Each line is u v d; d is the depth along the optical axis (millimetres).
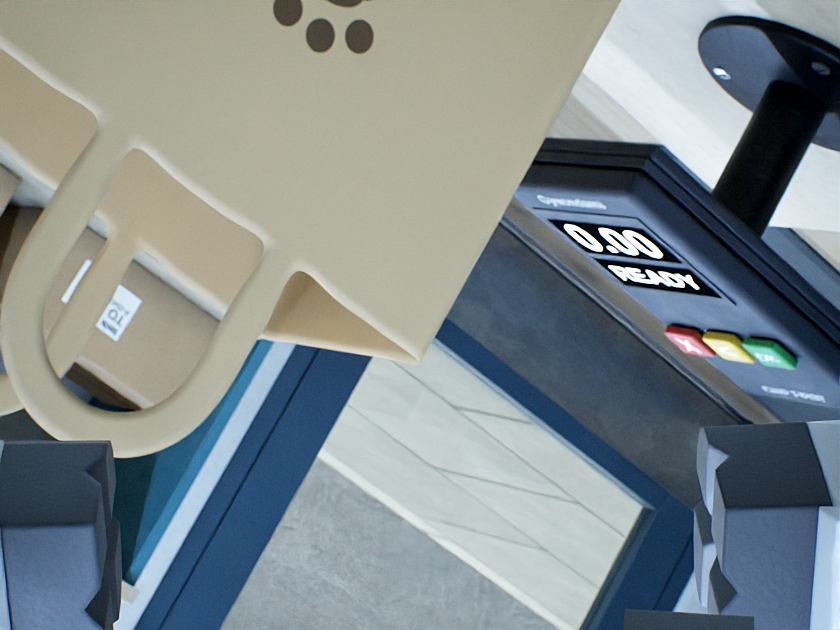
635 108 1191
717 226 987
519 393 4156
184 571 3814
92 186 830
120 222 972
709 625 182
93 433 837
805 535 216
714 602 222
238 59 857
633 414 4300
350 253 887
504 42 917
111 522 232
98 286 969
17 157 946
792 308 1015
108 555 228
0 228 3424
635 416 4303
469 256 914
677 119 1176
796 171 1159
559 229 1033
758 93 1079
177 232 986
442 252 908
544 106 928
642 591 4351
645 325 4263
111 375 3355
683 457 4375
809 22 1009
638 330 4312
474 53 910
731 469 220
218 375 861
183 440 3417
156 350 3390
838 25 998
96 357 3341
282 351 3862
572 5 933
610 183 972
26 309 820
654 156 966
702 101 1141
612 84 1178
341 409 3954
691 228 980
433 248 907
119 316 3355
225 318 861
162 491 3382
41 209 3359
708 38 1060
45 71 818
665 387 4336
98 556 215
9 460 223
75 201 827
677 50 1103
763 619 220
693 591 4401
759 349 1028
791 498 216
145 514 3380
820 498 216
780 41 1025
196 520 3818
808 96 1049
